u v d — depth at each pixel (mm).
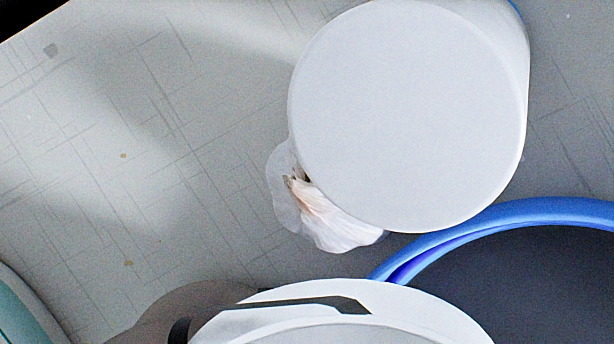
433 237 384
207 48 413
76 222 444
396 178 295
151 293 448
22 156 439
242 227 432
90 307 454
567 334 416
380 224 300
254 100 416
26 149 438
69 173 438
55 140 435
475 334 245
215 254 437
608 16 384
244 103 417
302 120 296
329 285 247
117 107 426
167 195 433
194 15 410
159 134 426
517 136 286
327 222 379
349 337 194
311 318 202
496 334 421
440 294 422
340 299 209
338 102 293
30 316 441
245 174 425
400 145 293
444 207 295
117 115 427
